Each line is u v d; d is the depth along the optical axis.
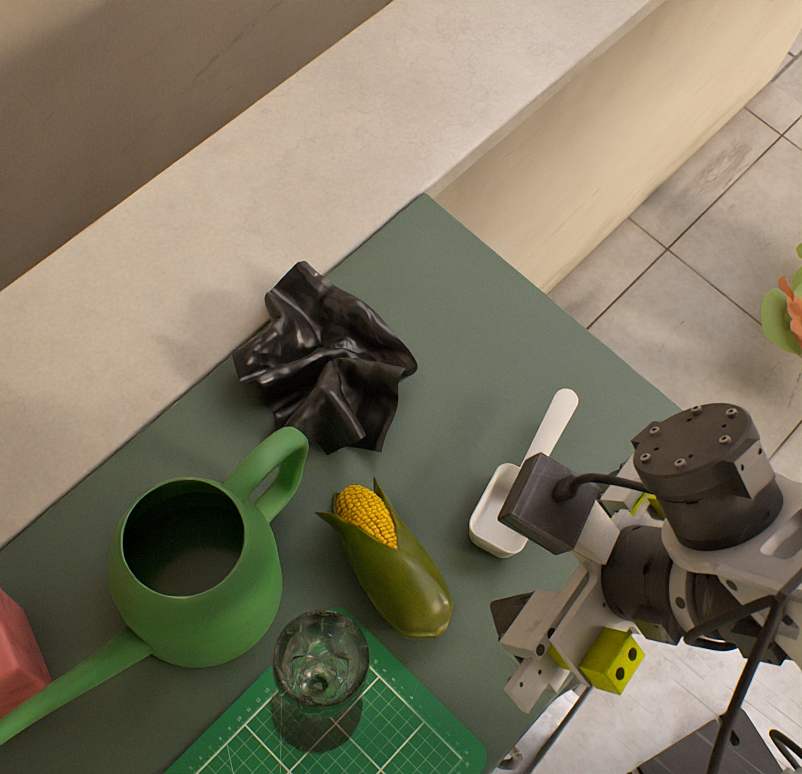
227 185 1.052
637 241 2.088
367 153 1.082
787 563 0.491
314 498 0.921
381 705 0.851
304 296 0.993
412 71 1.131
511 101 1.125
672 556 0.544
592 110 1.390
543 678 0.621
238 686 0.851
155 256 1.012
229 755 0.826
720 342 2.009
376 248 1.030
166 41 1.695
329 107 1.102
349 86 1.115
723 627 0.558
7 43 1.437
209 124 1.958
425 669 0.869
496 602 0.697
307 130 1.087
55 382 0.950
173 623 0.751
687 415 0.551
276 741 0.833
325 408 0.906
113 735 0.828
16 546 0.882
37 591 0.868
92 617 0.863
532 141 1.284
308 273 0.987
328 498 0.922
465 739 0.846
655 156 1.904
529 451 0.916
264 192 1.052
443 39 1.153
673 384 1.964
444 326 1.001
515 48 1.156
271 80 2.018
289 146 1.077
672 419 0.556
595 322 2.004
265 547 0.783
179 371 0.965
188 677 0.850
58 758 0.817
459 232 1.046
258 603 0.785
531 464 0.601
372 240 1.034
